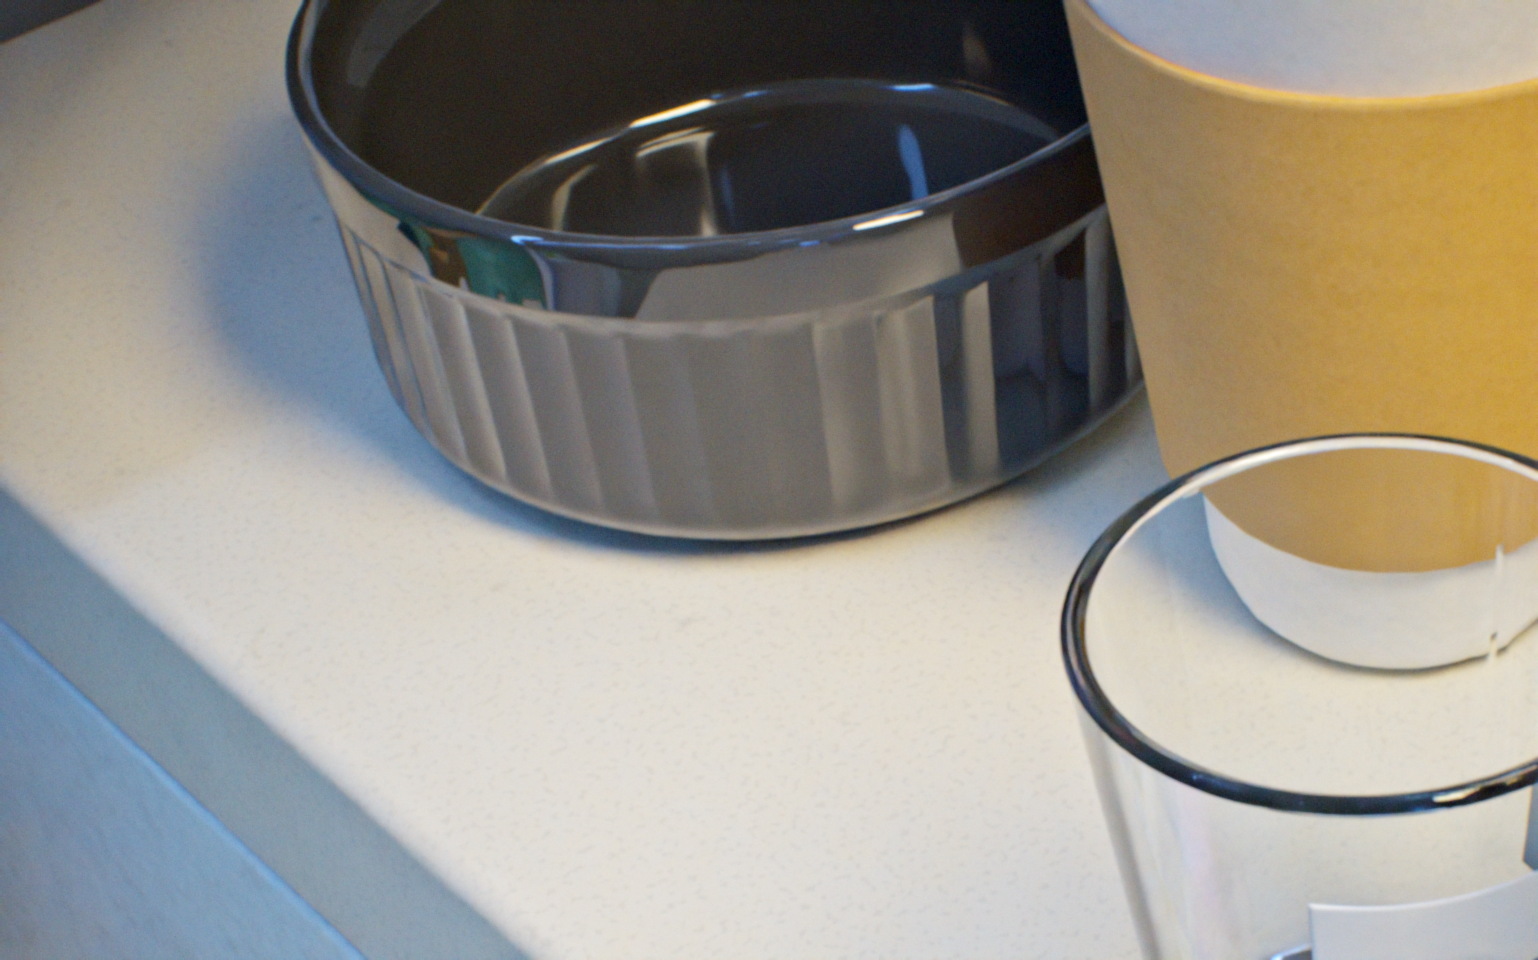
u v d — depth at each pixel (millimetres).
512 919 385
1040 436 422
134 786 464
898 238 395
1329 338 366
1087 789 392
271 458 448
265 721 415
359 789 403
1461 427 372
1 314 477
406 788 401
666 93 483
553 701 410
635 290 397
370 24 448
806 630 415
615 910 384
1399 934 305
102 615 443
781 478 413
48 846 508
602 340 404
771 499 415
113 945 505
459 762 404
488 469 427
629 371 405
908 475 416
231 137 504
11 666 483
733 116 485
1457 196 353
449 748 406
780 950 378
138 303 476
